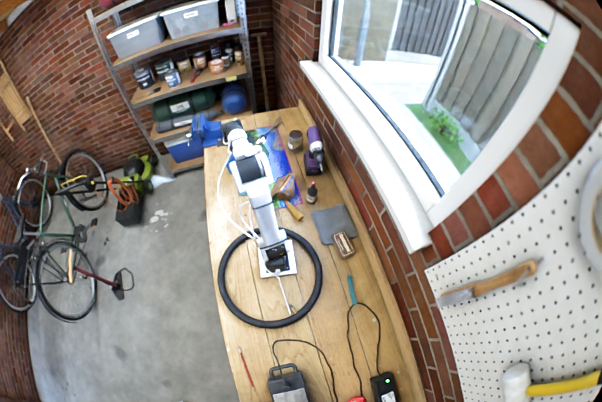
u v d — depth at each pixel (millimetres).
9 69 575
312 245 852
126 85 1496
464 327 328
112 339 1258
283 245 683
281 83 1737
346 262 813
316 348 649
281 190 889
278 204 950
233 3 1084
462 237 361
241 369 606
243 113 1795
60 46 852
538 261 167
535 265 166
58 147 1597
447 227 404
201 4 964
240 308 725
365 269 796
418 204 519
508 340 203
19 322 918
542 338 129
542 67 122
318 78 841
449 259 382
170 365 1221
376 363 596
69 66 1050
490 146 276
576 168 99
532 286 176
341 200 959
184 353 1287
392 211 524
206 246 1757
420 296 529
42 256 960
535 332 148
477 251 302
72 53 978
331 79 839
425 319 506
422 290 519
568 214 118
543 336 128
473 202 322
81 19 797
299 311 700
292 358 631
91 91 1362
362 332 671
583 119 76
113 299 1453
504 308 229
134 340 1289
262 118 1260
